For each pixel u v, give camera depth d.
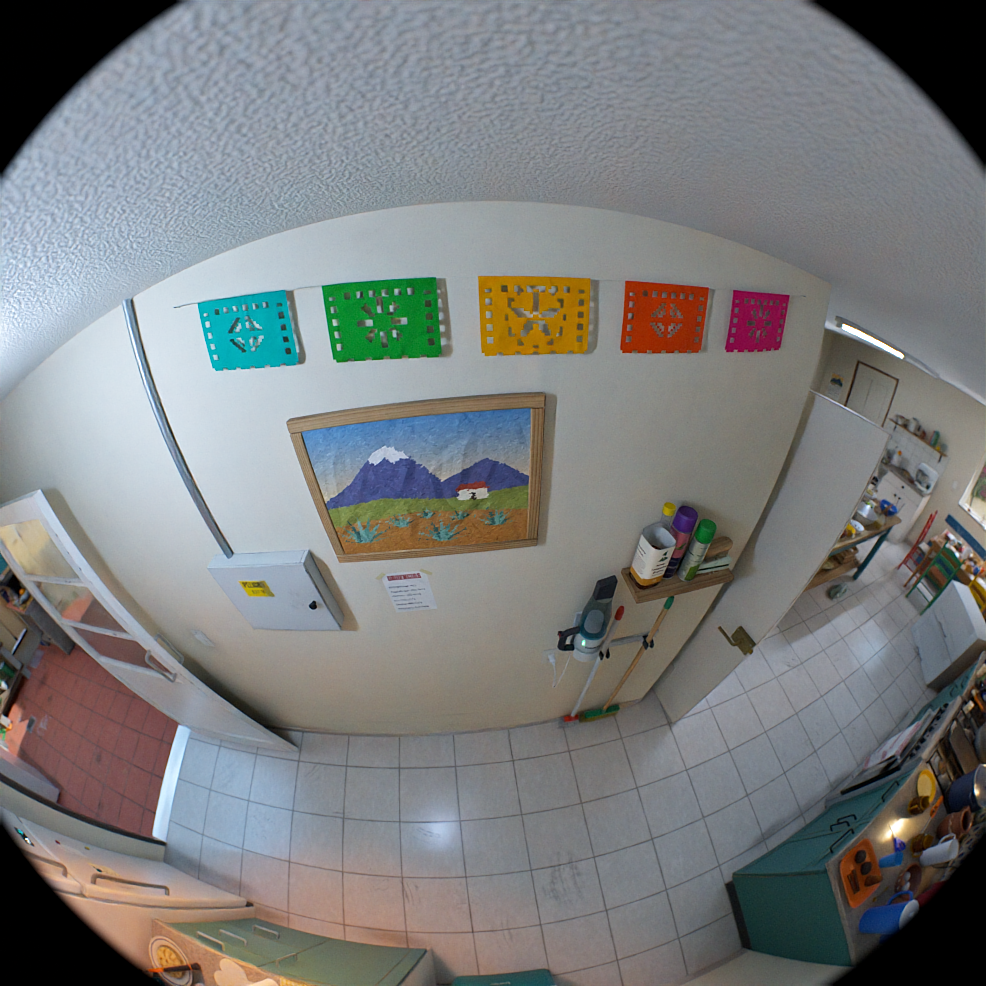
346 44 0.054
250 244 0.390
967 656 0.800
